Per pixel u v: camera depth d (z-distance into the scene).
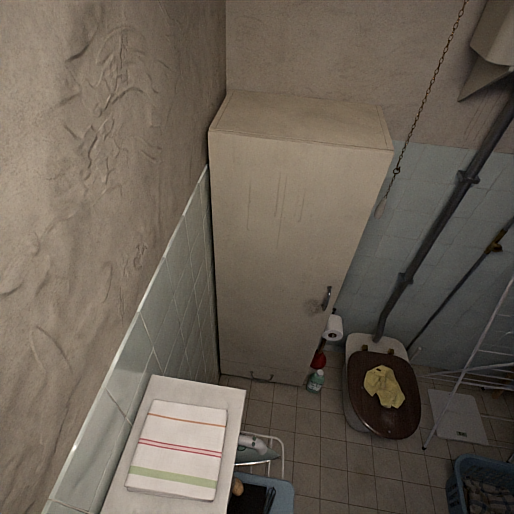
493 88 1.043
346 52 1.030
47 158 0.350
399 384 1.759
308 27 0.998
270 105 1.068
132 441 0.659
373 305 1.913
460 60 1.002
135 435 0.667
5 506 0.363
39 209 0.349
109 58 0.435
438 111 1.115
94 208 0.451
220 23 0.959
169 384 0.741
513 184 1.257
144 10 0.509
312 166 0.955
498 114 1.095
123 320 0.594
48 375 0.404
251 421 2.010
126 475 0.620
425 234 1.489
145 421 0.664
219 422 0.663
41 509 0.430
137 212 0.588
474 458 1.713
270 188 1.031
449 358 2.203
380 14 0.950
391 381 1.740
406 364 1.841
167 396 0.723
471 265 1.582
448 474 1.871
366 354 1.870
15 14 0.287
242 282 1.395
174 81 0.672
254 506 1.036
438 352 2.170
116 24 0.440
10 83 0.292
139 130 0.550
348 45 1.016
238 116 0.999
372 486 1.813
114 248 0.523
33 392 0.381
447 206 1.315
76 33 0.366
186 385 0.741
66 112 0.369
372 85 1.087
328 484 1.809
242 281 1.390
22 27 0.296
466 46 0.975
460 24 0.940
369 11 0.949
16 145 0.308
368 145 0.914
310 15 0.975
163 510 0.587
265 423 2.007
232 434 0.677
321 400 2.118
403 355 1.926
